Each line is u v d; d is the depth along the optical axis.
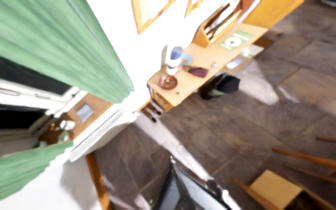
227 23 0.619
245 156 0.936
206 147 1.072
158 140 1.287
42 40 0.169
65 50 0.210
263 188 0.747
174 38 0.588
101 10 0.255
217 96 1.095
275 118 0.945
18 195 0.732
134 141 1.407
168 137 1.252
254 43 1.231
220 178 0.951
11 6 0.132
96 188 1.239
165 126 1.312
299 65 1.008
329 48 0.964
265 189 0.738
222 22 0.679
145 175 1.208
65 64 0.225
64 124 0.754
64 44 0.201
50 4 0.145
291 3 0.987
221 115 1.117
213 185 0.954
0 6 0.124
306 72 0.970
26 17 0.146
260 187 0.760
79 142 0.945
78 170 1.229
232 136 1.020
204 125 1.149
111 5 0.261
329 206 0.584
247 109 1.047
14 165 0.435
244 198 0.855
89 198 1.106
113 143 1.525
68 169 1.143
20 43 0.159
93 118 0.723
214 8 0.614
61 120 0.862
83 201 1.039
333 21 1.020
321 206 0.635
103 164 1.471
